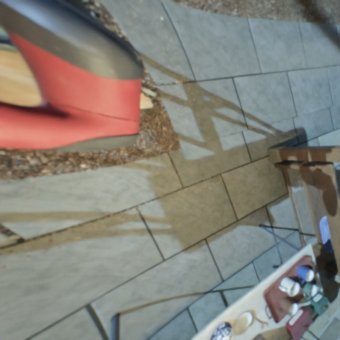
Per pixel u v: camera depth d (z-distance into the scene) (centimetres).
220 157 182.7
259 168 207.8
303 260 155.3
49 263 135.2
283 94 218.9
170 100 156.1
